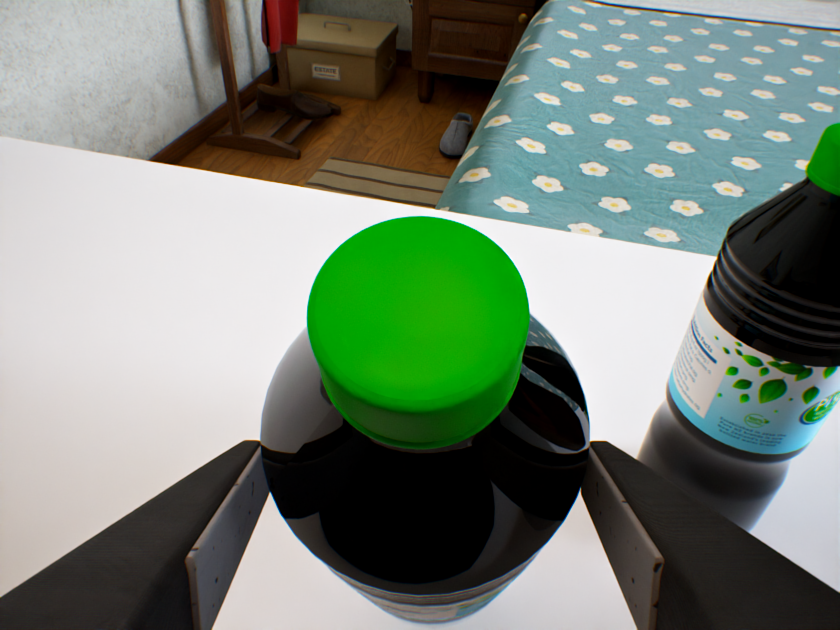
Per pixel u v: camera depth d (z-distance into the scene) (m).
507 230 0.534
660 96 1.184
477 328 0.082
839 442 0.376
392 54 2.637
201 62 2.114
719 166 0.980
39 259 0.479
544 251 0.513
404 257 0.087
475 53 2.316
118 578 0.083
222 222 0.527
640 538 0.096
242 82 2.386
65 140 1.620
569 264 0.501
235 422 0.370
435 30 2.303
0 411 0.369
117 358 0.405
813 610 0.077
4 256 0.481
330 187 1.992
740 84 1.247
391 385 0.078
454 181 0.934
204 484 0.110
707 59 1.350
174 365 0.402
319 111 2.255
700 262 0.510
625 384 0.405
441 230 0.089
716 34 1.479
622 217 0.853
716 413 0.268
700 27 1.513
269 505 0.330
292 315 0.443
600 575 0.308
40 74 1.508
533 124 1.046
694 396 0.275
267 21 2.016
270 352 0.414
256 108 2.323
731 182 0.942
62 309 0.438
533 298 0.467
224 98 2.290
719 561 0.087
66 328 0.424
